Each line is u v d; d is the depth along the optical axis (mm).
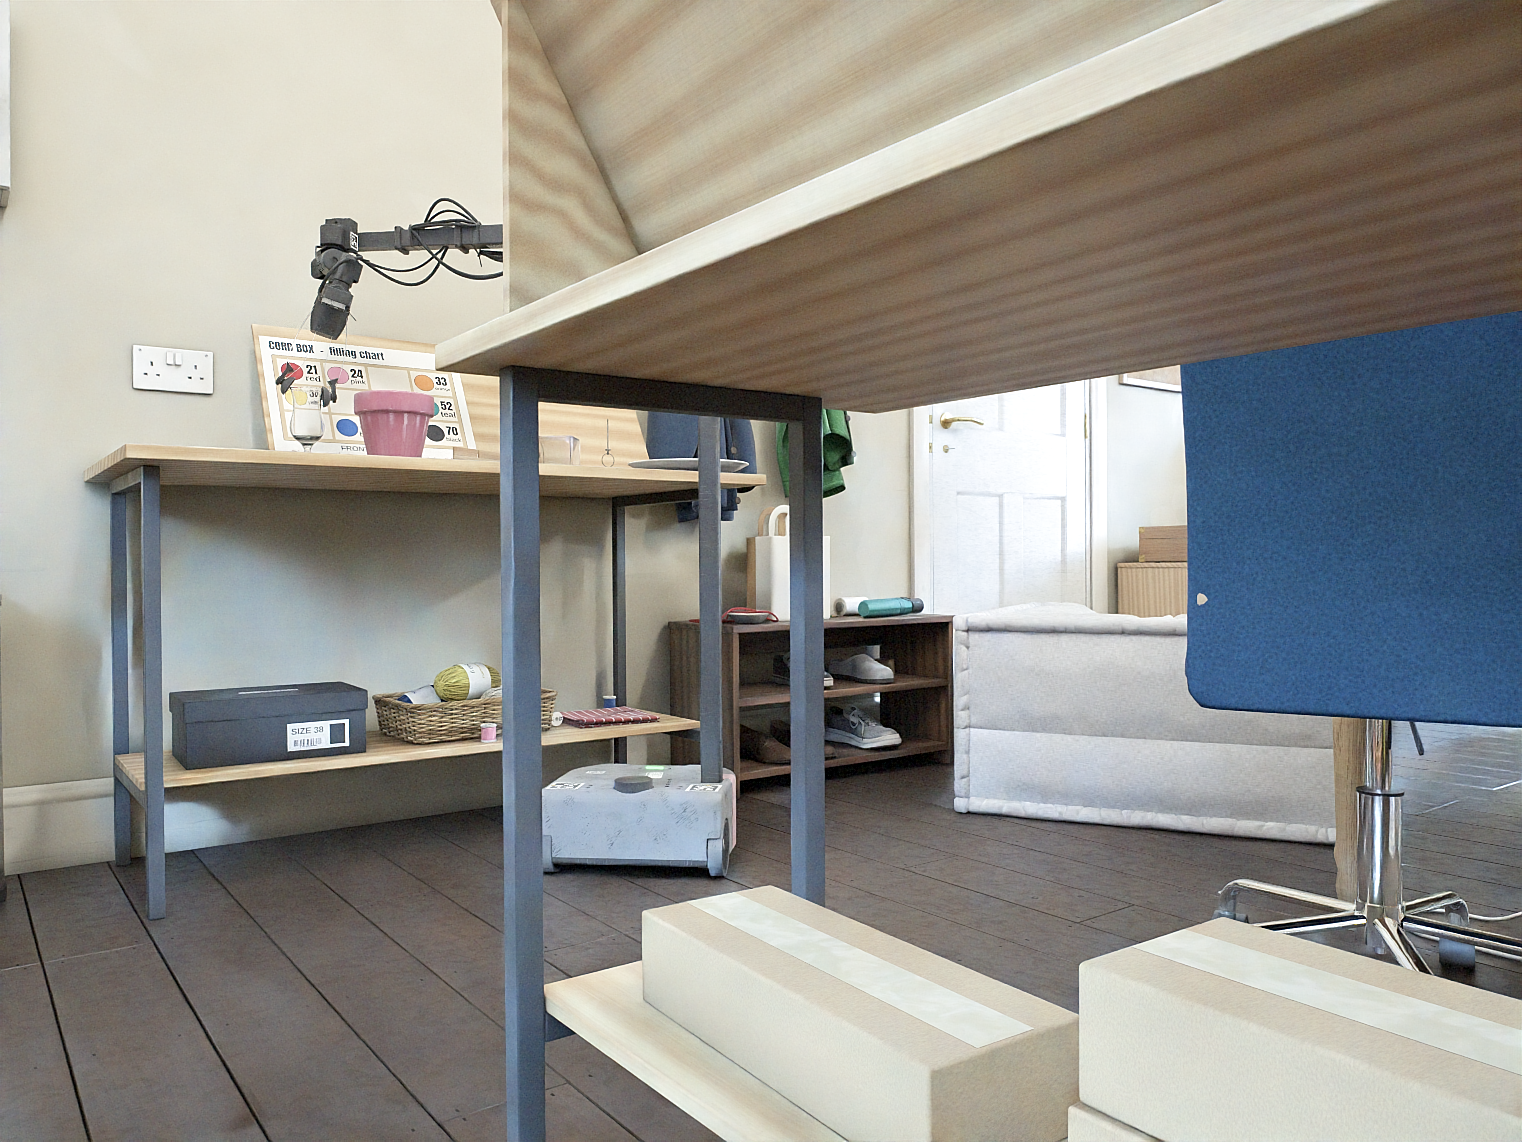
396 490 2472
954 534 3600
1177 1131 536
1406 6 325
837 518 3302
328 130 2430
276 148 2366
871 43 680
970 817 2498
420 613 2556
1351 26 337
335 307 2083
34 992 1499
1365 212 521
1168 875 2026
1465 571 1163
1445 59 360
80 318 2152
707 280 642
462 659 2616
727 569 3066
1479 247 581
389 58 2509
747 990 784
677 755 2906
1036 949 1649
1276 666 1254
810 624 1099
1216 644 1293
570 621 2783
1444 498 1168
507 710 923
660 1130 1130
